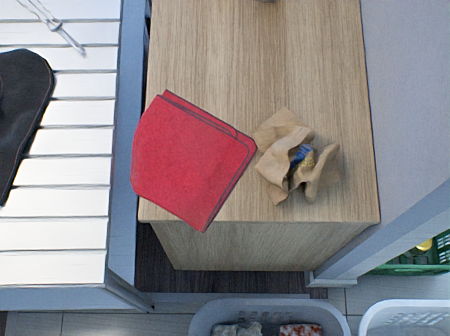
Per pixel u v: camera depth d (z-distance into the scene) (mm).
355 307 1657
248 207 937
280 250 1252
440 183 687
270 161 906
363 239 1051
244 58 1040
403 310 1438
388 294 1672
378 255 1193
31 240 899
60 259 888
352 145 980
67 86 999
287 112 989
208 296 1661
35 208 918
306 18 1074
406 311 1449
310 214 934
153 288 1670
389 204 892
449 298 1670
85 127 984
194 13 1075
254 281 1681
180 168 952
